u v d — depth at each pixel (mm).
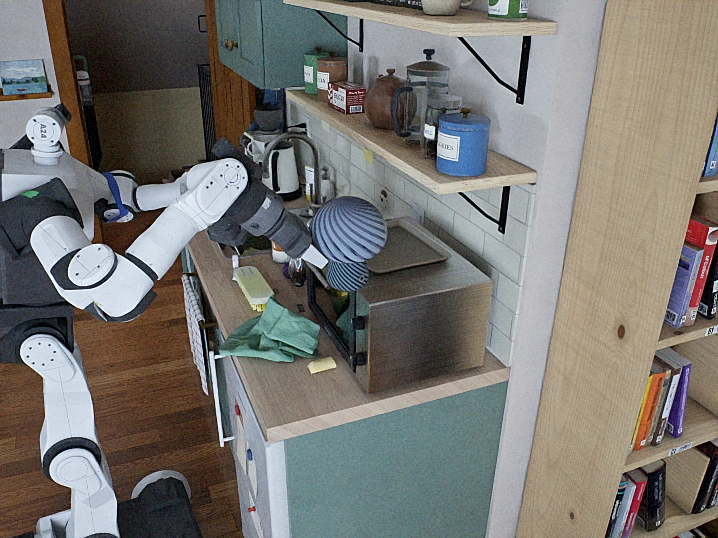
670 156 1110
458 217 1658
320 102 1945
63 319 1497
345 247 1199
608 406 1369
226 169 1065
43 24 3295
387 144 1509
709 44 1000
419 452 1554
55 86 3442
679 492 1693
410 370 1439
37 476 2399
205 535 2170
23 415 2720
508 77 1376
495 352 1596
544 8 1230
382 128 1637
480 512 1761
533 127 1325
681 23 1041
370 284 1397
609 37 1194
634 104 1166
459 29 1124
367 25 2010
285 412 1385
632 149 1189
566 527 1585
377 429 1463
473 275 1444
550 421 1578
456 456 1616
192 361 3116
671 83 1081
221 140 1114
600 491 1438
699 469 1617
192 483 2387
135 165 6848
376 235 1218
